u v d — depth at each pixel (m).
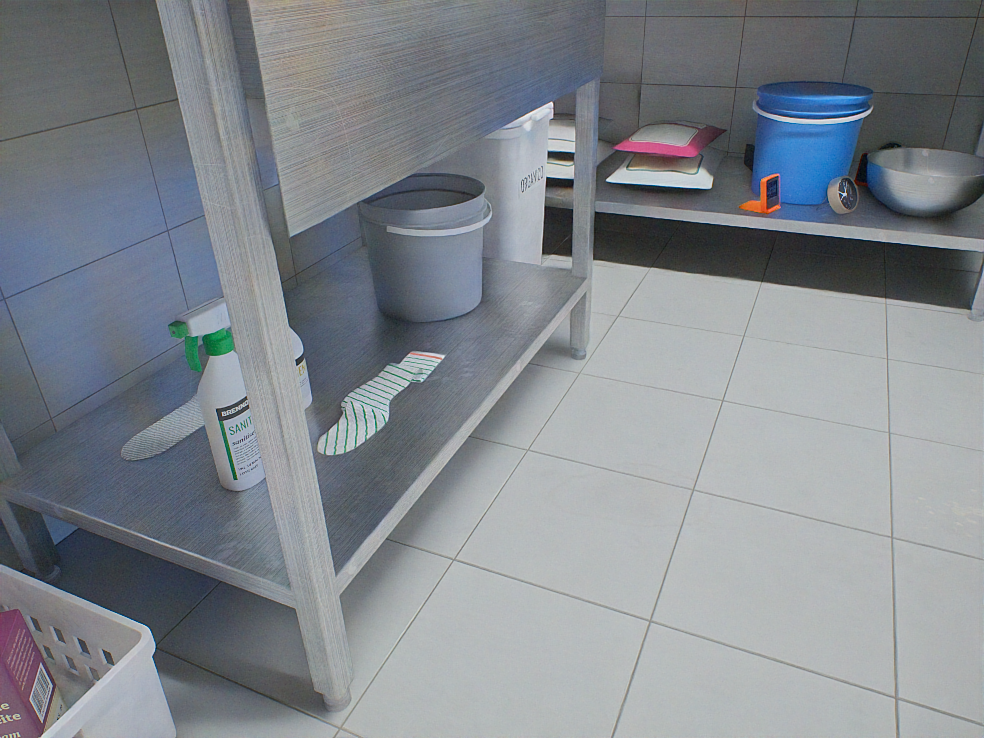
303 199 0.624
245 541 0.871
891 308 1.807
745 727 0.860
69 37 1.039
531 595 1.045
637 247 2.223
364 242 1.727
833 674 0.918
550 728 0.867
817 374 1.546
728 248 2.192
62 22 1.026
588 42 1.219
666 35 2.305
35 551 1.053
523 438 1.379
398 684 0.925
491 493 1.243
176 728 0.882
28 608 0.895
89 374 1.167
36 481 0.985
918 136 2.150
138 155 1.177
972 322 1.729
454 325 1.354
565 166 2.114
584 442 1.362
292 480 0.711
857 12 2.073
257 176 0.591
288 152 0.596
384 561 1.112
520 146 1.651
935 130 2.126
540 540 1.141
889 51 2.084
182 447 1.043
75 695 0.920
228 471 0.936
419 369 1.181
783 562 1.085
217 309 0.862
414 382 1.180
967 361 1.573
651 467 1.291
